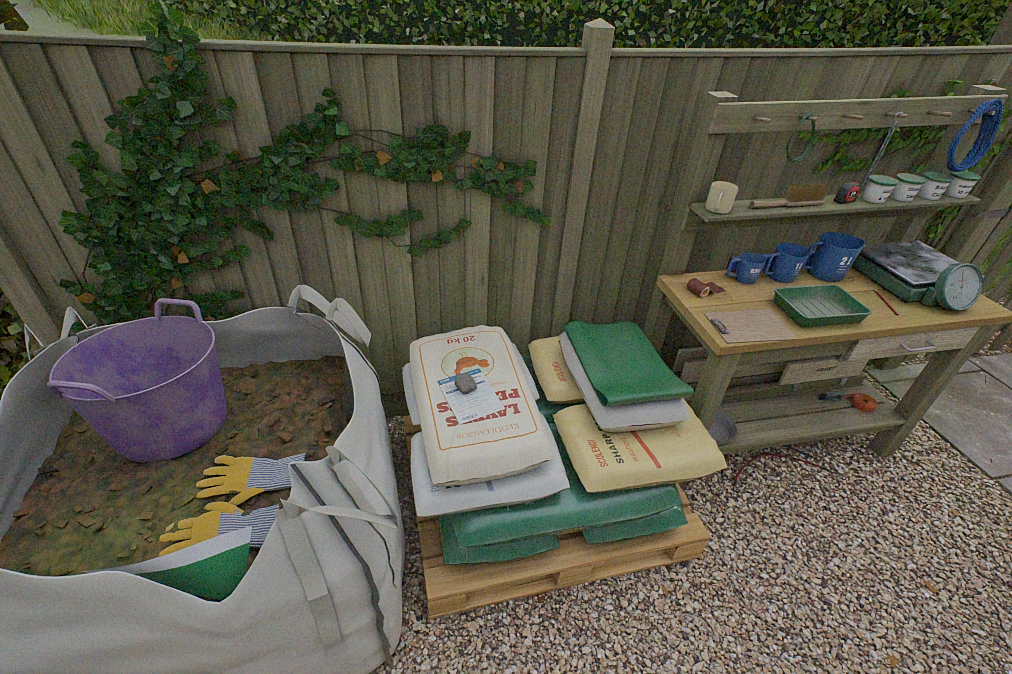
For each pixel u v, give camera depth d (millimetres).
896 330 1835
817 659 1710
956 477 2330
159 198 1614
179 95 1460
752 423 2192
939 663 1734
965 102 1842
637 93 1773
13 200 1572
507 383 1688
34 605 1063
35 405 1565
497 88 1666
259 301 1933
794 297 1933
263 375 1792
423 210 1852
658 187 2000
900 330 1840
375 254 1913
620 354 1838
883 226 2380
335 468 1237
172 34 1371
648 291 2307
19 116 1448
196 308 1514
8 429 1441
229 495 1394
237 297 1869
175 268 1756
